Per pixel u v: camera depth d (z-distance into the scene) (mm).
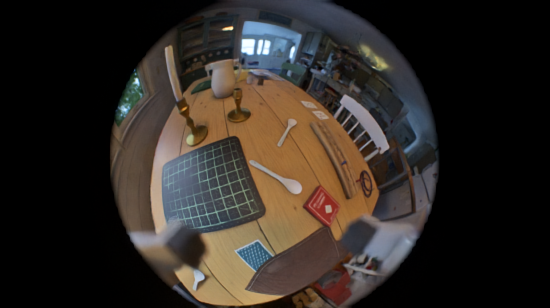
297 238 157
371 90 1552
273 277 92
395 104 852
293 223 175
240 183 197
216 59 1050
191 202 146
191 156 198
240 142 251
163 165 158
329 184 236
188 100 337
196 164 192
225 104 332
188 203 142
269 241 148
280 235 158
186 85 964
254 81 519
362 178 267
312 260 116
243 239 140
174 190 141
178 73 596
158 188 120
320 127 321
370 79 1339
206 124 264
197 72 901
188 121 173
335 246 136
